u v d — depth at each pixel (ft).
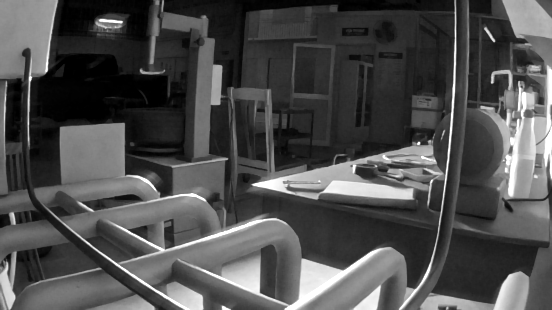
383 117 24.568
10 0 1.428
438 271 1.142
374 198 2.484
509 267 1.968
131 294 1.232
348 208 2.456
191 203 2.228
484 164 2.115
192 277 1.319
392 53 23.894
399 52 23.668
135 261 1.297
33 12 1.621
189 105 7.838
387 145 20.008
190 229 8.018
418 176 3.203
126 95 28.899
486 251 2.054
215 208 8.206
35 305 0.867
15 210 1.761
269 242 1.872
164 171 7.628
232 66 46.481
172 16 6.936
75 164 2.265
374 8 27.629
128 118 7.780
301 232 2.757
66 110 24.133
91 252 1.149
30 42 1.660
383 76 24.343
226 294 1.229
